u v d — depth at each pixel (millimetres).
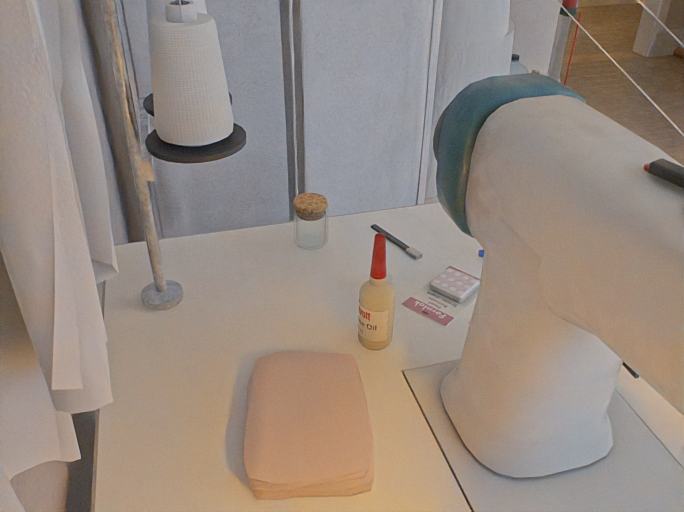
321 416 519
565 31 2444
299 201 744
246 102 1191
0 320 315
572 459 502
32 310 266
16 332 325
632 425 545
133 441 526
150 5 560
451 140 492
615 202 351
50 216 238
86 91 329
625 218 342
